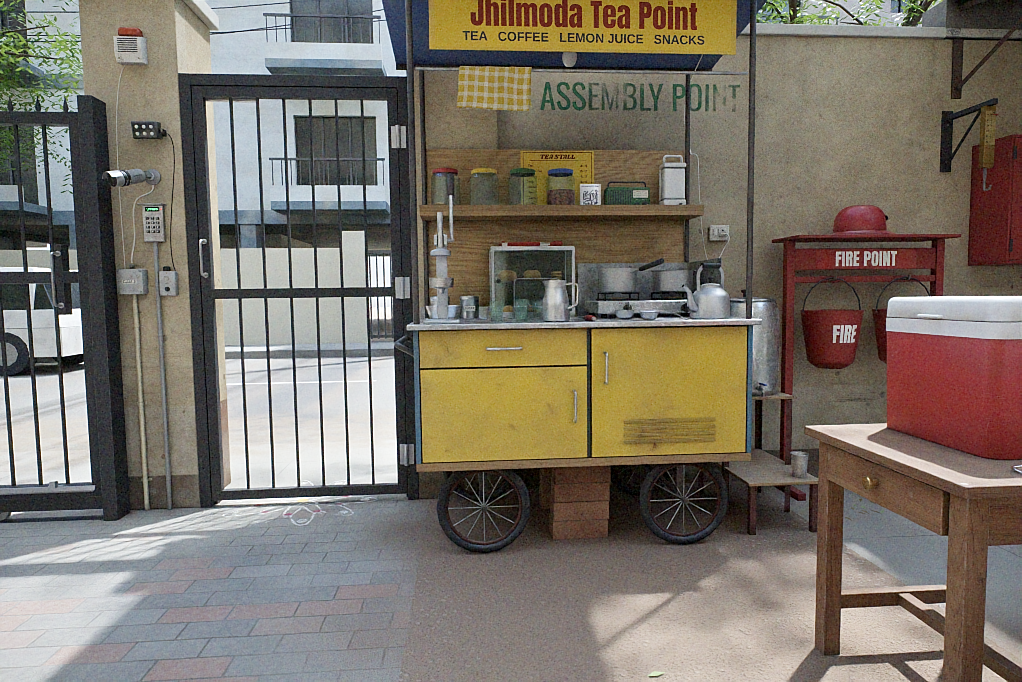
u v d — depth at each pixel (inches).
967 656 48.15
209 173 124.48
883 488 56.31
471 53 109.39
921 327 60.26
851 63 124.95
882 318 119.07
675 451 93.96
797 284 127.40
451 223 93.76
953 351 56.47
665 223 118.85
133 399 114.94
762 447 129.36
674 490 99.07
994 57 127.19
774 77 123.93
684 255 119.31
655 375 92.86
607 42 88.59
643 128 122.62
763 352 108.55
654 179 118.07
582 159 116.71
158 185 112.57
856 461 60.14
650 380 92.85
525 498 94.01
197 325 114.77
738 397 94.12
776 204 125.84
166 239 113.36
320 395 118.08
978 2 120.83
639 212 110.70
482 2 86.84
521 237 116.89
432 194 115.04
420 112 113.29
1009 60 127.49
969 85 127.20
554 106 120.92
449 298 112.60
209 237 114.03
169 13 110.62
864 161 126.63
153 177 111.38
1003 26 126.05
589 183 117.14
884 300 129.12
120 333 113.92
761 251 126.31
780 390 128.77
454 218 112.09
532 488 126.18
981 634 48.11
